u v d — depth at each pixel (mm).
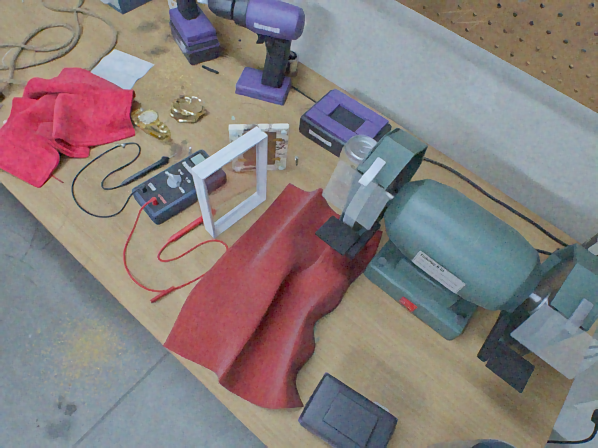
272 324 610
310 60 896
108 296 1514
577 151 639
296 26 689
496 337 511
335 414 509
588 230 718
